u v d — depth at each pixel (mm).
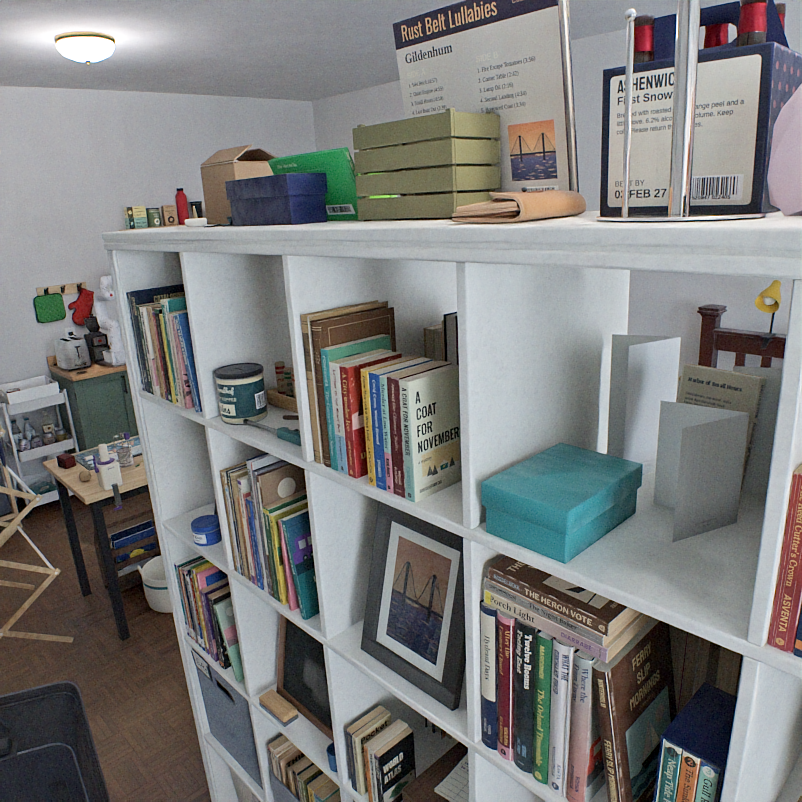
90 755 1700
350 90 5092
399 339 1169
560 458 859
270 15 2928
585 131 3818
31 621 3111
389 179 1013
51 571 2825
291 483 1295
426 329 1175
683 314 3663
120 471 2948
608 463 835
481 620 873
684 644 916
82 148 4358
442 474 943
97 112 4379
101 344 4429
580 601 765
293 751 1557
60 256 4393
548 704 820
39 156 4186
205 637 1678
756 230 498
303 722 1453
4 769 1450
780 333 3312
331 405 1003
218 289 1289
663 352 914
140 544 3313
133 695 2598
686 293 3621
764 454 859
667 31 783
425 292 1193
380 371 919
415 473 903
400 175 994
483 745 932
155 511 1681
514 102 942
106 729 2424
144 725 2439
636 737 785
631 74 685
